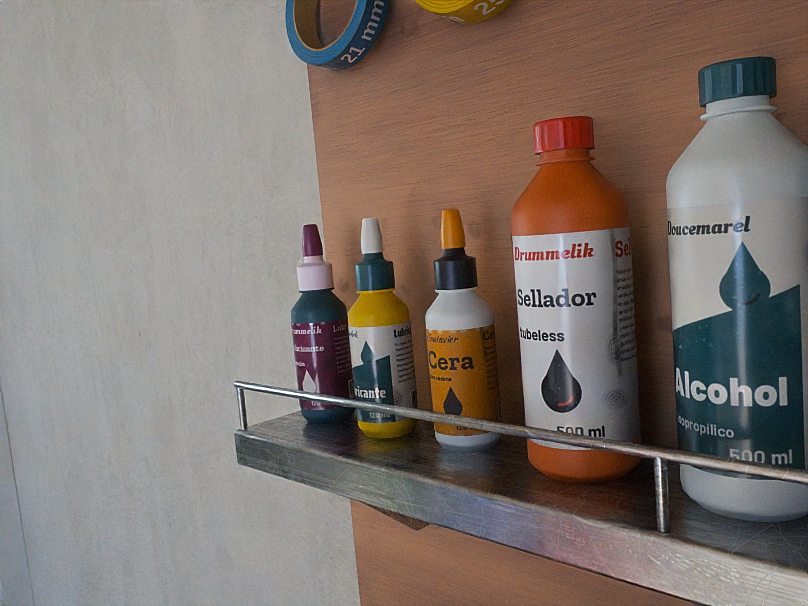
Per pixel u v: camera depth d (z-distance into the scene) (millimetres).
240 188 729
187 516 911
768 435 301
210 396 828
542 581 502
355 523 641
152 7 803
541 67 448
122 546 1075
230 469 819
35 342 1224
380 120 552
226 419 810
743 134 300
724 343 304
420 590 593
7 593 1406
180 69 778
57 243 1093
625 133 415
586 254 356
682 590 304
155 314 897
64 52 983
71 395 1138
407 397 488
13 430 1381
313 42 567
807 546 287
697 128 386
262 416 757
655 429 427
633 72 407
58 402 1184
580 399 364
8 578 1407
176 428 899
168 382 897
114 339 994
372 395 483
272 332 723
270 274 712
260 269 723
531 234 367
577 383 364
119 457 1037
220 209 760
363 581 645
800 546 287
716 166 298
